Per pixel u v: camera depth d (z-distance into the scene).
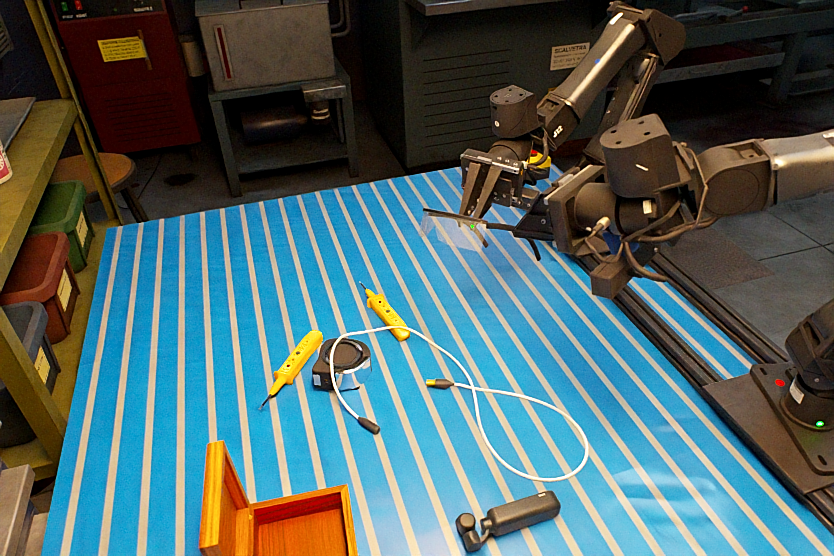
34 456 1.107
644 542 0.731
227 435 0.889
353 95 4.110
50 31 1.484
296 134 3.250
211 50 2.685
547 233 0.762
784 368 0.890
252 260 1.261
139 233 1.368
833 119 3.574
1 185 1.182
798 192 0.610
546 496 0.752
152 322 1.109
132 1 2.895
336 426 0.895
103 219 2.949
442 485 0.806
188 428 0.903
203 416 0.921
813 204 2.799
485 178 0.972
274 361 1.012
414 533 0.753
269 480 0.824
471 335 1.045
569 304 1.103
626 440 0.854
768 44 4.814
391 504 0.787
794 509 0.758
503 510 0.739
